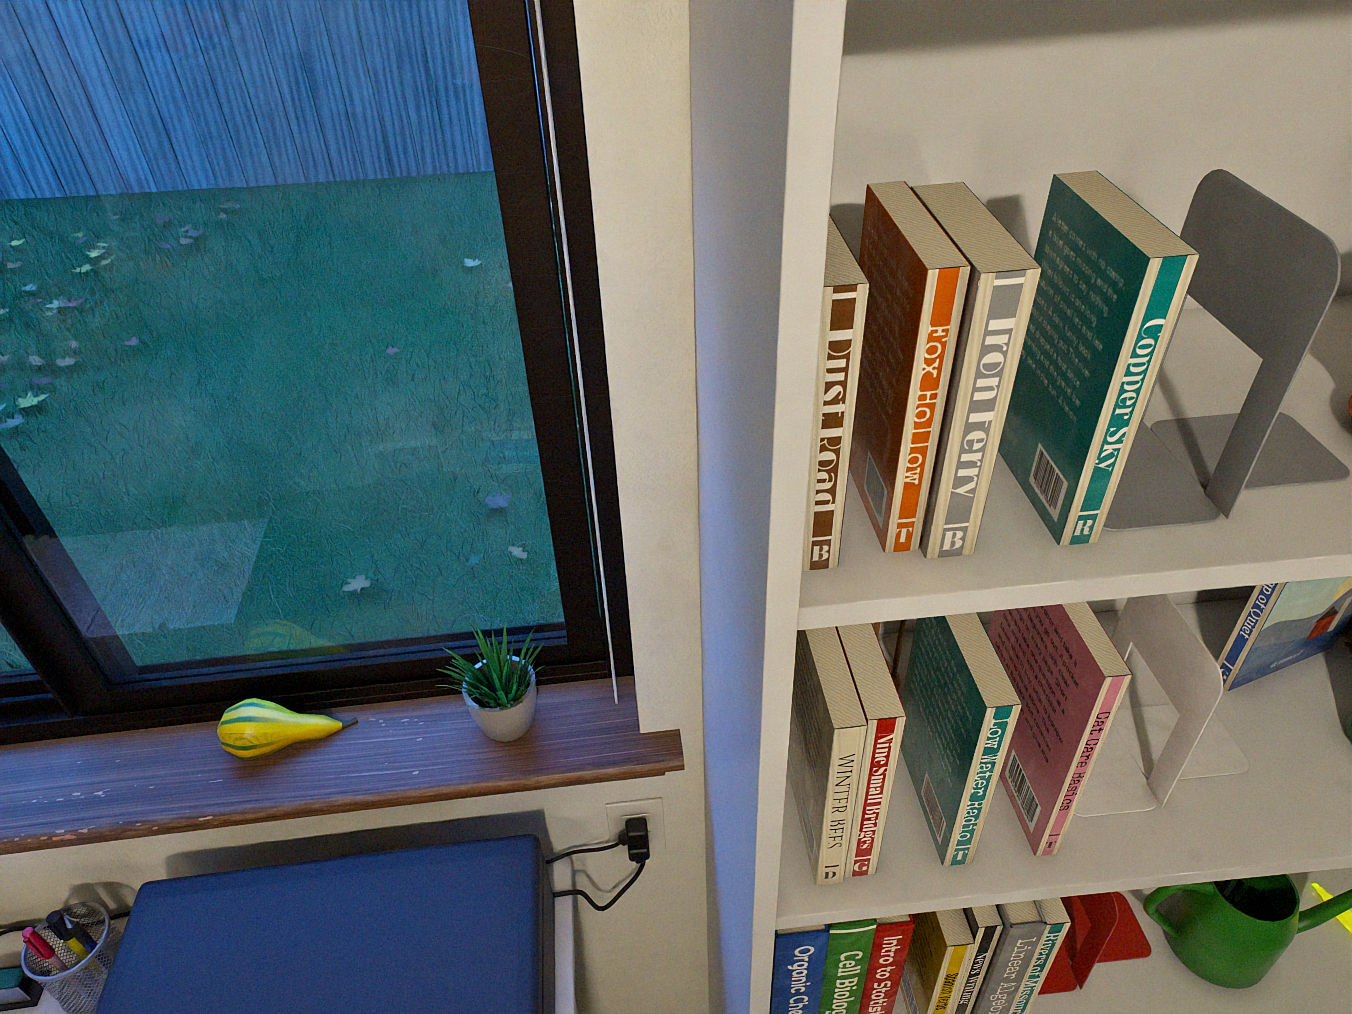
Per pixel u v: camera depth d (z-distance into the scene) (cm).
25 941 97.9
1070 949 104.4
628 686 111.9
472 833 115.8
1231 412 63.6
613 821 116.5
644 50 61.2
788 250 37.0
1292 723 85.4
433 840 115.8
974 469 49.8
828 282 42.4
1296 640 87.4
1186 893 100.2
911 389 47.1
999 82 61.7
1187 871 75.1
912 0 58.0
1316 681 88.9
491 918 96.1
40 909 115.6
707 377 67.4
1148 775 81.5
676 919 134.8
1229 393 65.3
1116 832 77.8
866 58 59.8
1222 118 64.9
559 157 73.3
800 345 39.8
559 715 109.0
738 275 48.6
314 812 101.9
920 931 92.1
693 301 72.9
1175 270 43.4
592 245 78.1
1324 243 46.3
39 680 109.0
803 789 76.0
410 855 101.7
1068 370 51.1
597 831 118.5
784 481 44.5
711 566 77.6
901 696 88.9
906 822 78.9
